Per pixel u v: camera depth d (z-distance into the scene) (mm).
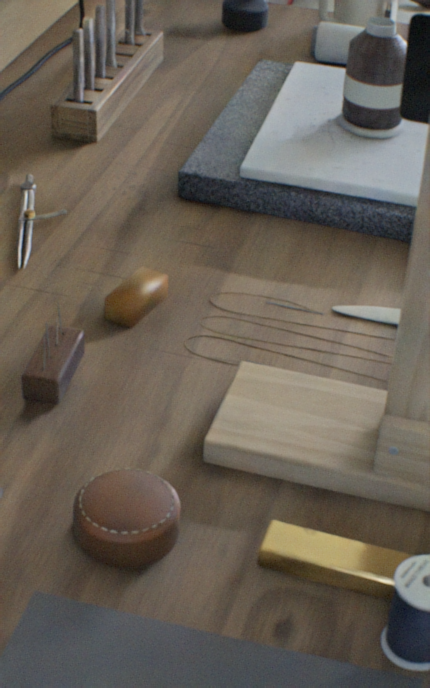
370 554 777
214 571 792
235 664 730
